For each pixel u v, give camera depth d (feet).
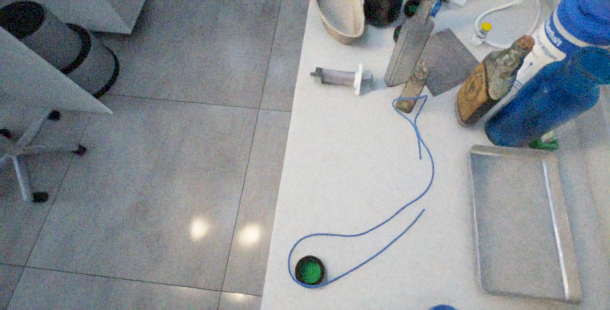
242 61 5.737
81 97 4.805
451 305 1.552
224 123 5.249
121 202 4.741
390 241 1.670
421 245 1.661
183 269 4.374
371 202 1.751
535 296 1.560
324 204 1.747
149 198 4.763
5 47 3.728
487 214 1.721
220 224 4.610
